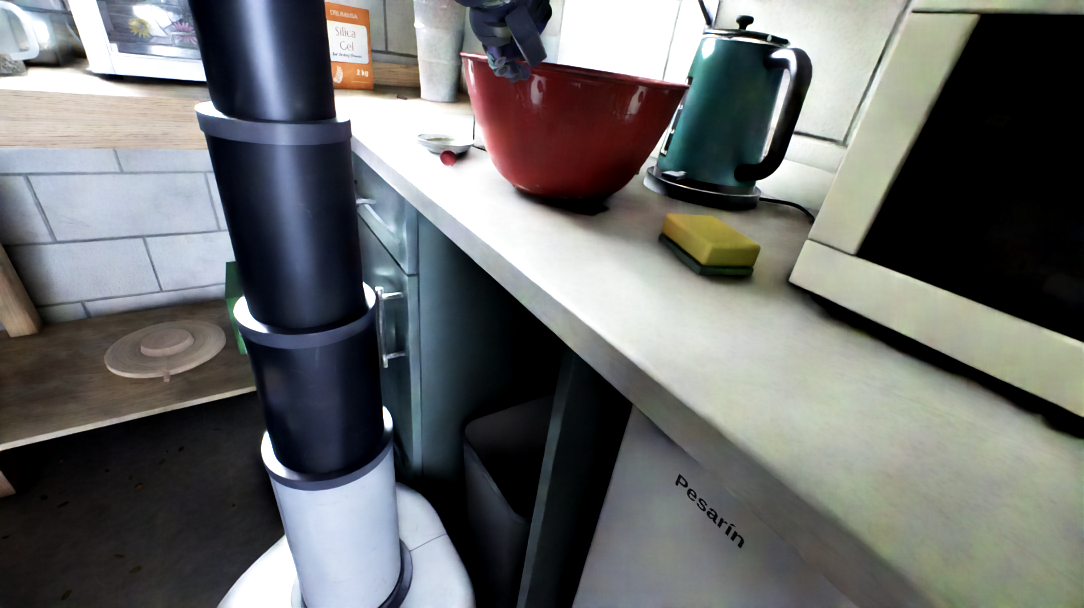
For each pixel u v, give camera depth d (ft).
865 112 1.062
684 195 2.127
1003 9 0.851
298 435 1.595
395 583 2.386
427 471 3.283
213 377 4.171
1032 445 0.851
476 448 3.126
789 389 0.908
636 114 1.563
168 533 3.368
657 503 1.284
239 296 4.223
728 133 2.002
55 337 4.365
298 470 1.692
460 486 3.596
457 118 3.596
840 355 1.056
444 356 2.831
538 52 0.961
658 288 1.252
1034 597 0.575
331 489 1.723
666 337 1.025
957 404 0.940
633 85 1.481
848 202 1.126
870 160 1.071
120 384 3.949
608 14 3.357
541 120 1.552
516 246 1.387
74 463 3.764
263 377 1.486
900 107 1.005
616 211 1.867
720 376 0.917
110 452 3.898
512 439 3.306
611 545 1.525
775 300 1.285
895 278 1.074
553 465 1.531
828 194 1.161
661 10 2.972
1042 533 0.668
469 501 3.101
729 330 1.093
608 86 1.461
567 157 1.641
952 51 0.918
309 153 1.186
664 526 1.278
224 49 1.045
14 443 3.337
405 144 2.478
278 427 1.595
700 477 1.128
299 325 1.404
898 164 1.028
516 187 1.956
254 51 1.051
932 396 0.954
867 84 2.119
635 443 1.315
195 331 4.537
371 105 3.605
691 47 2.842
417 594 2.429
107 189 4.336
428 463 3.246
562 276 1.239
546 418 3.423
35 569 3.049
